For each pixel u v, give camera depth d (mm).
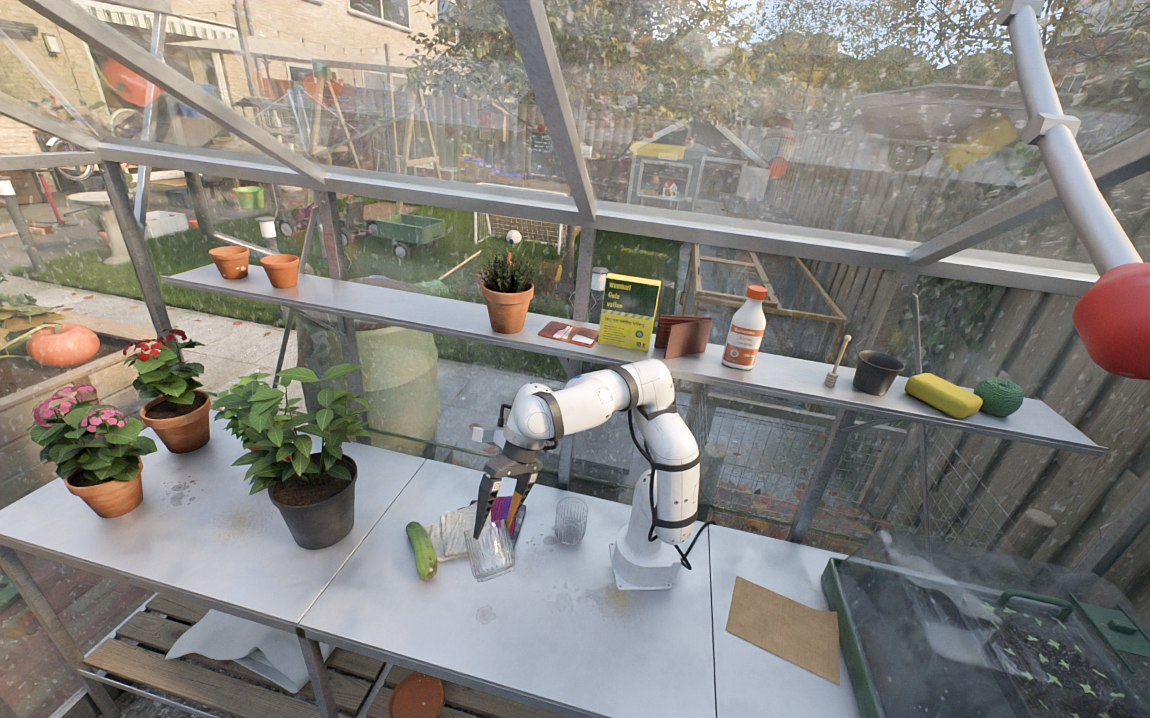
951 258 912
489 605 997
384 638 918
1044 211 614
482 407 3069
